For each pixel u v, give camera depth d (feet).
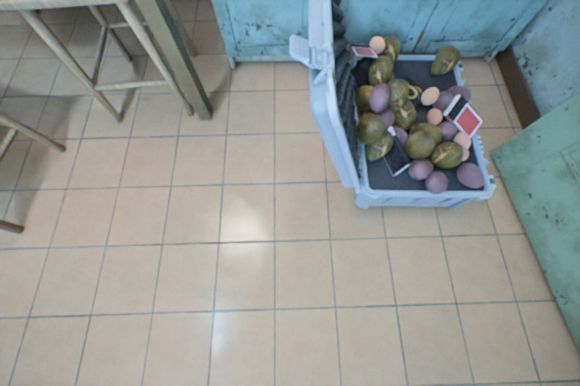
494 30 3.116
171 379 2.364
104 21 3.081
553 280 2.546
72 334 2.490
